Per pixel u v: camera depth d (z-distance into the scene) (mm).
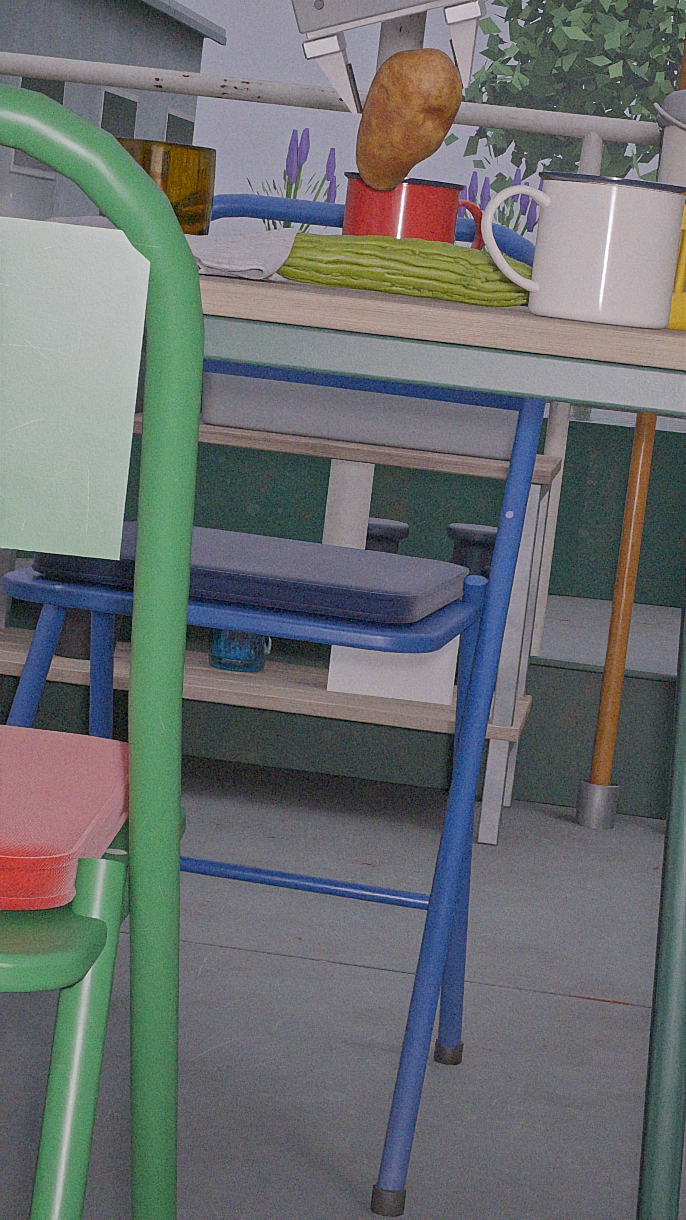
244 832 3611
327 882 2441
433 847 3653
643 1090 2650
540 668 4027
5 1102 2393
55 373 1028
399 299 1626
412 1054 2266
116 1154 2291
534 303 1575
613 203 1542
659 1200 1609
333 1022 2762
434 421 3728
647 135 3918
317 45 1785
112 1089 2464
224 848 3501
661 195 1549
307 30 1774
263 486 6551
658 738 4017
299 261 1778
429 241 1788
